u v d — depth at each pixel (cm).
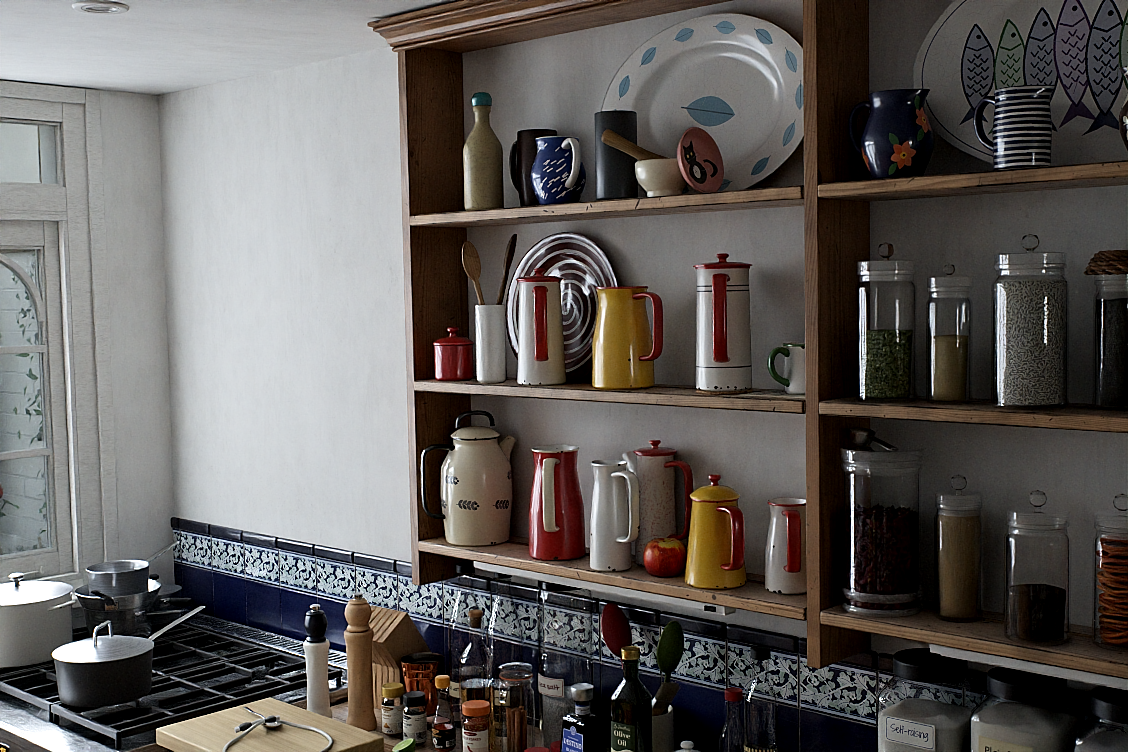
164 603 342.3
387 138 295.4
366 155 300.7
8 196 329.7
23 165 679.0
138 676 279.0
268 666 317.2
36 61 302.9
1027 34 195.3
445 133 274.6
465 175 257.6
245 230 334.6
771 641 232.2
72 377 343.4
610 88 246.5
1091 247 192.0
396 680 283.5
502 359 257.9
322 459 319.0
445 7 247.0
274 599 334.8
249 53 298.2
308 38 281.8
